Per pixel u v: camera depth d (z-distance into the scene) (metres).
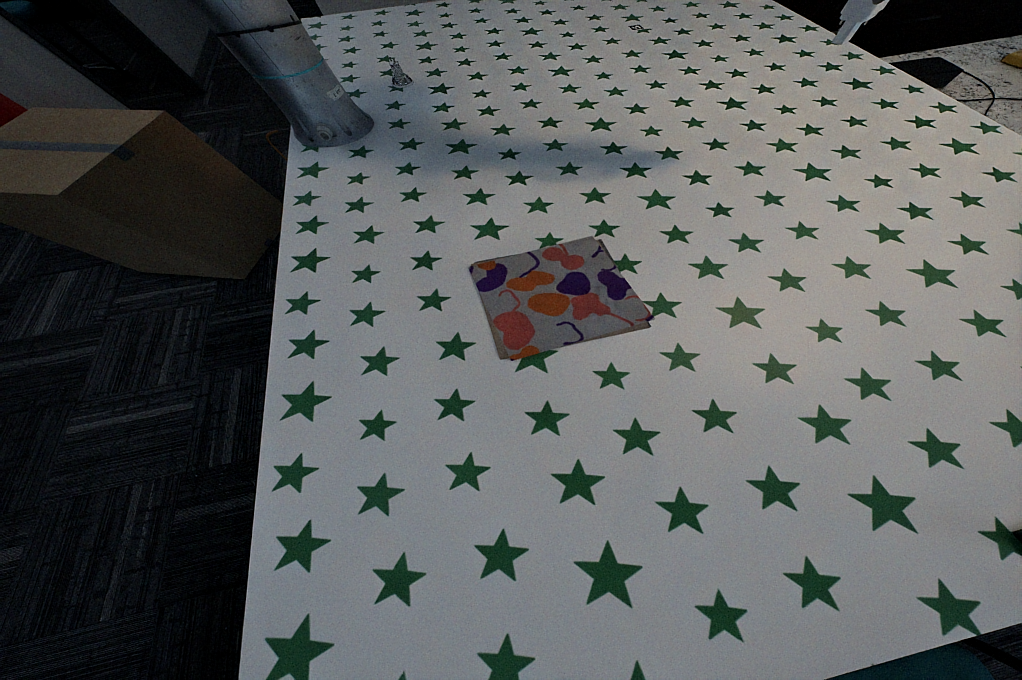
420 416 0.341
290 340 0.391
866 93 0.601
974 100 0.790
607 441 0.322
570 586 0.268
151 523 1.038
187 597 0.942
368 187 0.524
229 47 0.444
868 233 0.438
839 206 0.465
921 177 0.487
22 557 1.005
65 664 0.881
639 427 0.327
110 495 1.082
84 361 1.334
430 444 0.327
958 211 0.452
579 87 0.649
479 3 0.879
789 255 0.425
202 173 1.289
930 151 0.515
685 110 0.596
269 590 0.274
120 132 1.092
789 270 0.414
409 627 0.259
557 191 0.502
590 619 0.257
